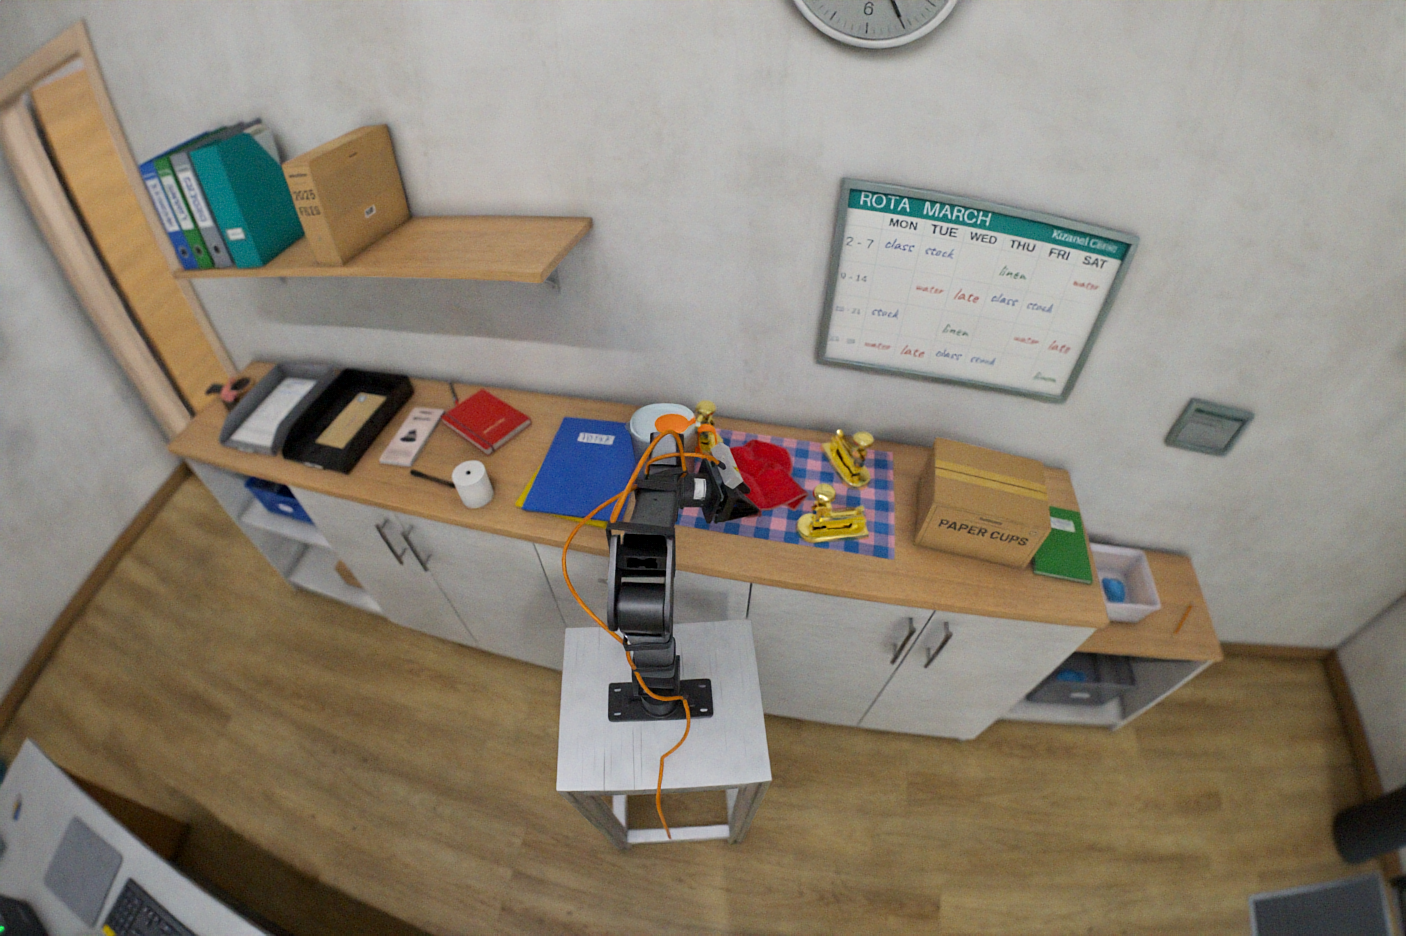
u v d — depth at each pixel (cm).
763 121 96.1
